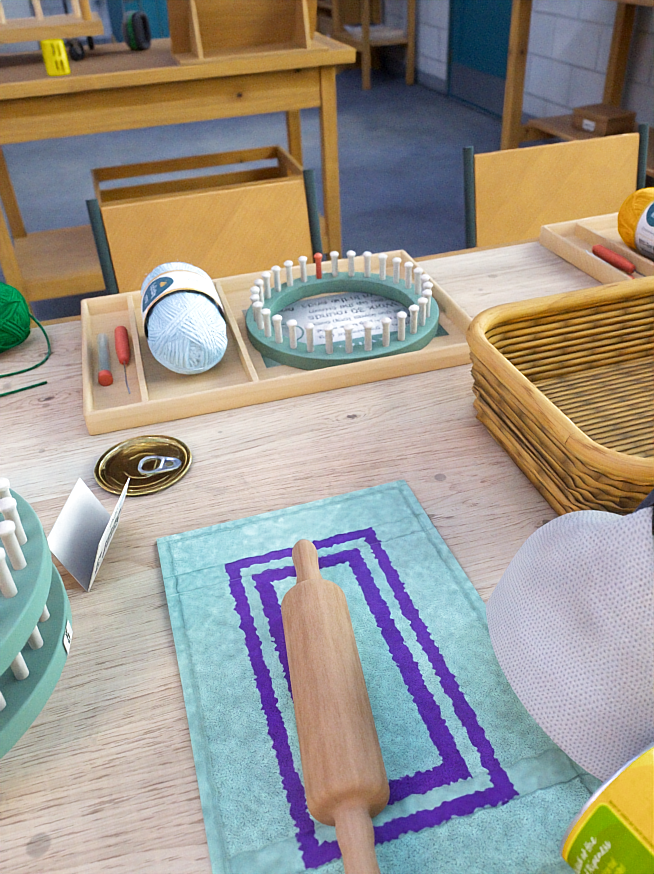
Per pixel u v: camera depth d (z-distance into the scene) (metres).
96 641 0.486
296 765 0.407
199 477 0.621
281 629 0.484
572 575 0.370
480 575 0.517
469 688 0.441
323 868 0.363
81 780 0.408
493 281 0.907
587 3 3.568
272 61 2.151
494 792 0.390
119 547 0.557
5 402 0.732
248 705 0.439
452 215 3.241
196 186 2.792
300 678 0.411
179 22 2.132
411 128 4.496
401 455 0.633
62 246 2.599
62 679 0.463
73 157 4.314
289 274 0.865
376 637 0.475
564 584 0.374
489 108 4.641
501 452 0.630
